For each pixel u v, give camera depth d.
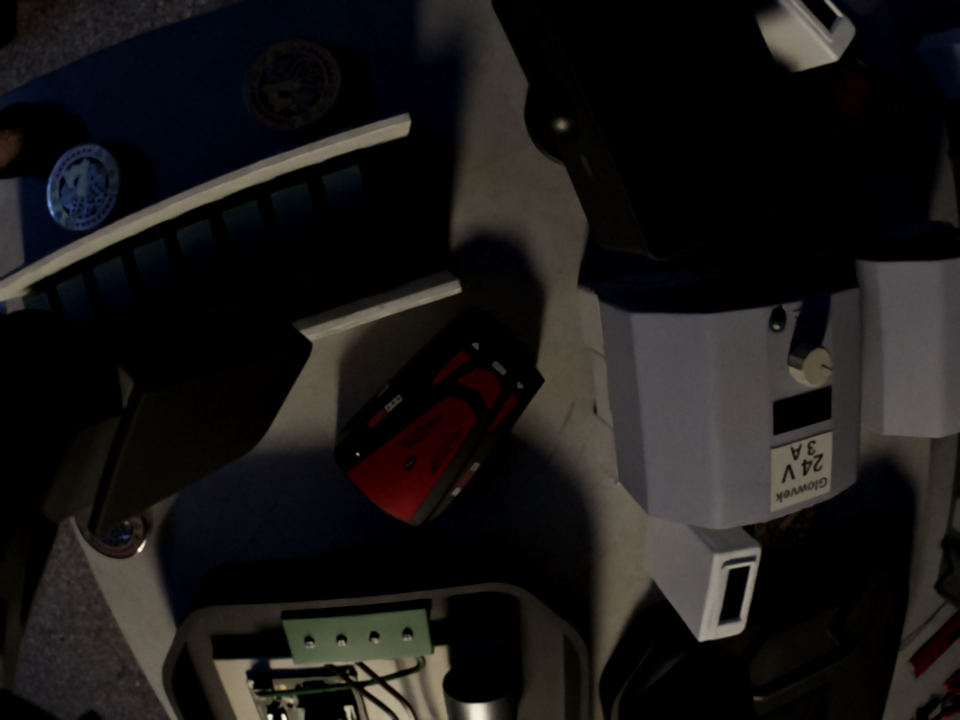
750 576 0.290
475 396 0.308
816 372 0.231
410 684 0.359
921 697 0.584
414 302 0.256
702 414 0.252
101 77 0.270
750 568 0.290
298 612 0.316
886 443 0.397
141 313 0.291
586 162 0.223
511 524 0.361
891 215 0.359
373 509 0.347
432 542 0.357
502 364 0.307
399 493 0.313
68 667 1.089
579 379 0.348
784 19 0.242
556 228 0.328
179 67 0.278
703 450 0.256
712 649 0.081
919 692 0.579
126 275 0.262
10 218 0.277
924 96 0.407
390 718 0.364
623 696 0.370
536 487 0.359
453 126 0.309
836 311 0.242
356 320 0.254
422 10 0.292
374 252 0.288
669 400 0.261
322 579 0.315
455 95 0.305
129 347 0.058
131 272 0.267
